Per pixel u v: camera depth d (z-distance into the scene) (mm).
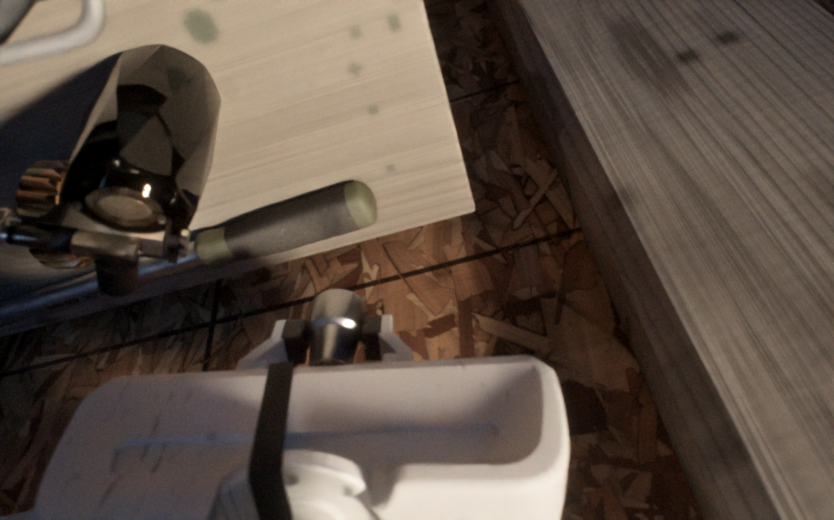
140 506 185
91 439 211
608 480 289
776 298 261
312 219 360
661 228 303
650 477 284
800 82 341
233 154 344
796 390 234
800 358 242
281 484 178
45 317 448
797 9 384
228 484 184
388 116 334
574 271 374
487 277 391
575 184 371
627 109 369
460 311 380
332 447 203
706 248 288
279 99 318
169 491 189
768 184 302
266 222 364
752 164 313
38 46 154
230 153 343
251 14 280
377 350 275
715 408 241
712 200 305
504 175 450
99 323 473
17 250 388
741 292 268
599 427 307
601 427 306
